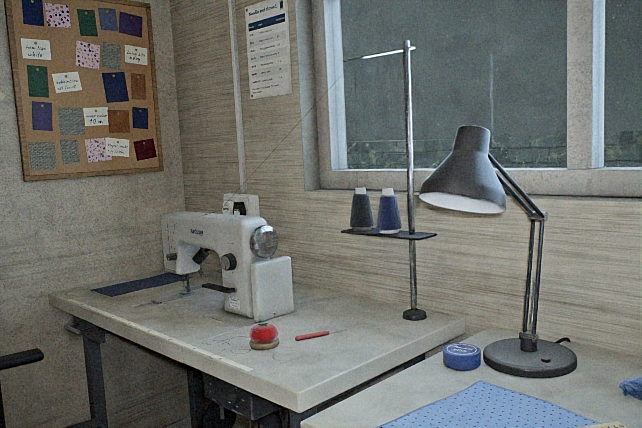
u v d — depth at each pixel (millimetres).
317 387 1055
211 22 2041
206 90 2111
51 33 1908
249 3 1882
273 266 1453
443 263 1466
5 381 1874
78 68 1975
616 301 1178
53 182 1948
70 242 1997
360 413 932
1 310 1855
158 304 1662
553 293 1270
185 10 2146
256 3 1855
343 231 1508
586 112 1239
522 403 938
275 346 1255
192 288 1835
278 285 1468
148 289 1851
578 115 1251
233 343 1298
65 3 1935
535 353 1091
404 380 1052
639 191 1183
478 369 1085
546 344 1139
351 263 1695
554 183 1305
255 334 1246
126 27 2086
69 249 1996
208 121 2125
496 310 1374
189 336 1362
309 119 1799
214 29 2033
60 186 1965
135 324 1478
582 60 1232
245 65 1934
